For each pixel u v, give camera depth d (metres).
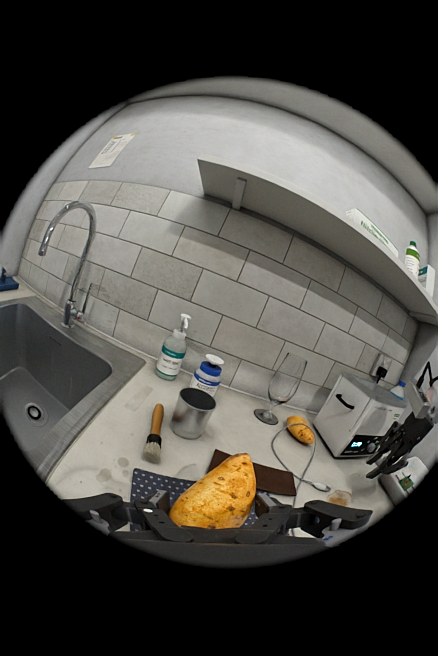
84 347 0.439
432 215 0.487
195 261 0.557
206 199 0.537
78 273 0.451
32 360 0.423
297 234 0.564
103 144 0.449
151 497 0.092
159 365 0.502
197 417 0.315
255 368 0.611
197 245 0.550
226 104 0.449
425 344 0.556
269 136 0.498
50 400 0.416
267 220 0.554
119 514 0.054
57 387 0.439
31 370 0.425
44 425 0.307
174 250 0.550
